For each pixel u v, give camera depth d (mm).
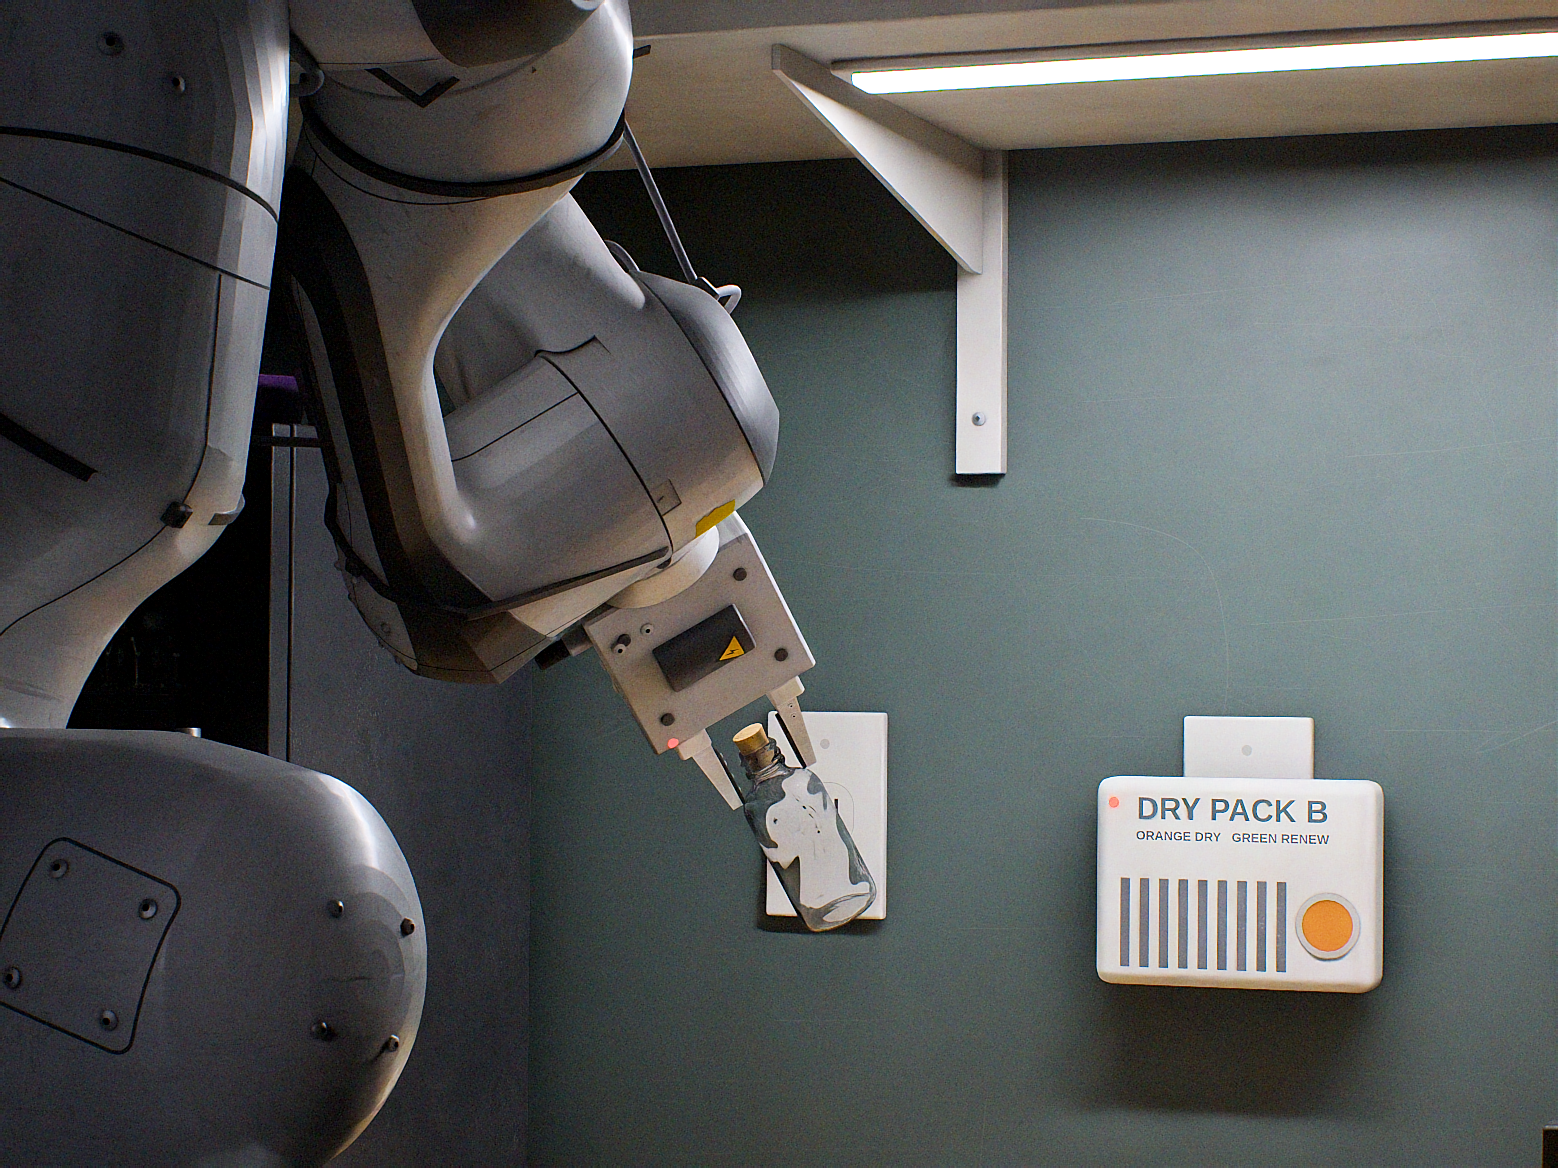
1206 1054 1732
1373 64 1453
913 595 1798
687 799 1842
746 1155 1823
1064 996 1760
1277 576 1725
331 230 1093
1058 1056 1761
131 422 775
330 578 1621
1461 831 1687
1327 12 1398
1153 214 1755
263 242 818
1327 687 1714
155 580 823
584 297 1262
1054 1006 1762
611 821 1858
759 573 1428
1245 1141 1723
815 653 1817
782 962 1819
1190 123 1681
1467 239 1695
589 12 911
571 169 1087
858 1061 1801
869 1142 1797
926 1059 1787
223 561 1576
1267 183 1733
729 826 1833
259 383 1769
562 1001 1866
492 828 1795
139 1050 704
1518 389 1683
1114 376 1760
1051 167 1777
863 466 1810
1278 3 1381
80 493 774
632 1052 1850
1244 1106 1723
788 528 1825
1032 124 1689
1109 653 1757
